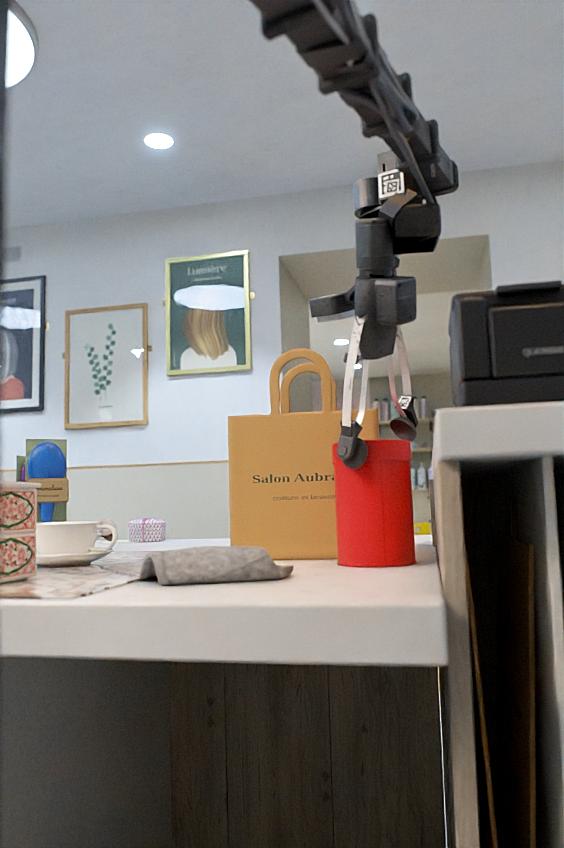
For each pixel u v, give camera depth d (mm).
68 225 3496
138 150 2823
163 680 1215
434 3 2017
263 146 2824
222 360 3227
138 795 1087
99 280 3424
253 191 3234
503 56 2273
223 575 709
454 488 585
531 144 2860
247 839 1182
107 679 1008
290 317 3451
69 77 2319
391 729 1151
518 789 716
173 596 625
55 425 3389
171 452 3243
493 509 1070
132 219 3421
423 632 539
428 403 7526
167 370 3273
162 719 1200
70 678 906
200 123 2636
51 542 938
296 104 2528
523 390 586
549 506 585
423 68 2331
